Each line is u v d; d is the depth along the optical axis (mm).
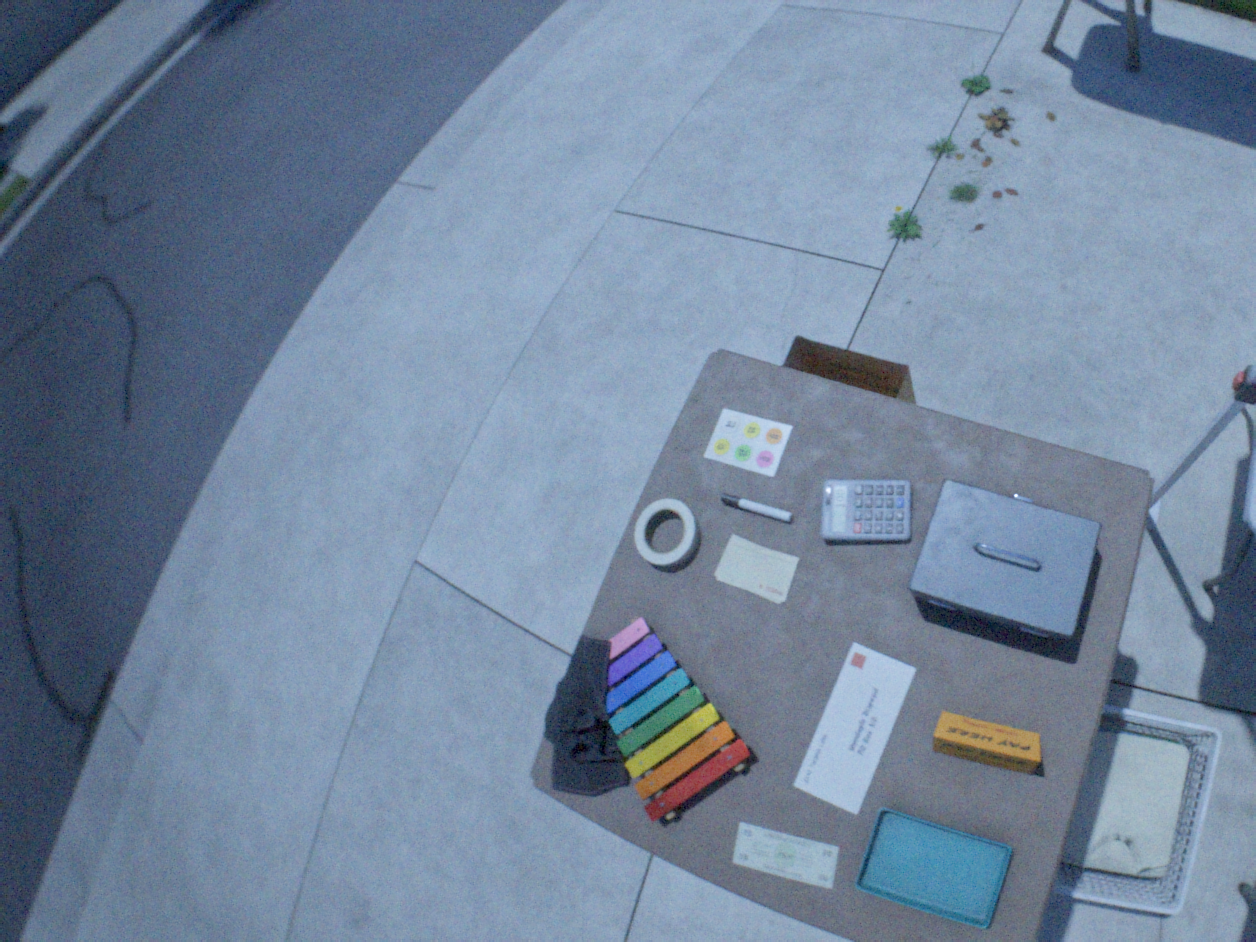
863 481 1016
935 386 1908
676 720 830
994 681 903
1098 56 2648
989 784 836
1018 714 882
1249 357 1978
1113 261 2127
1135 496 1032
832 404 1092
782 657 907
